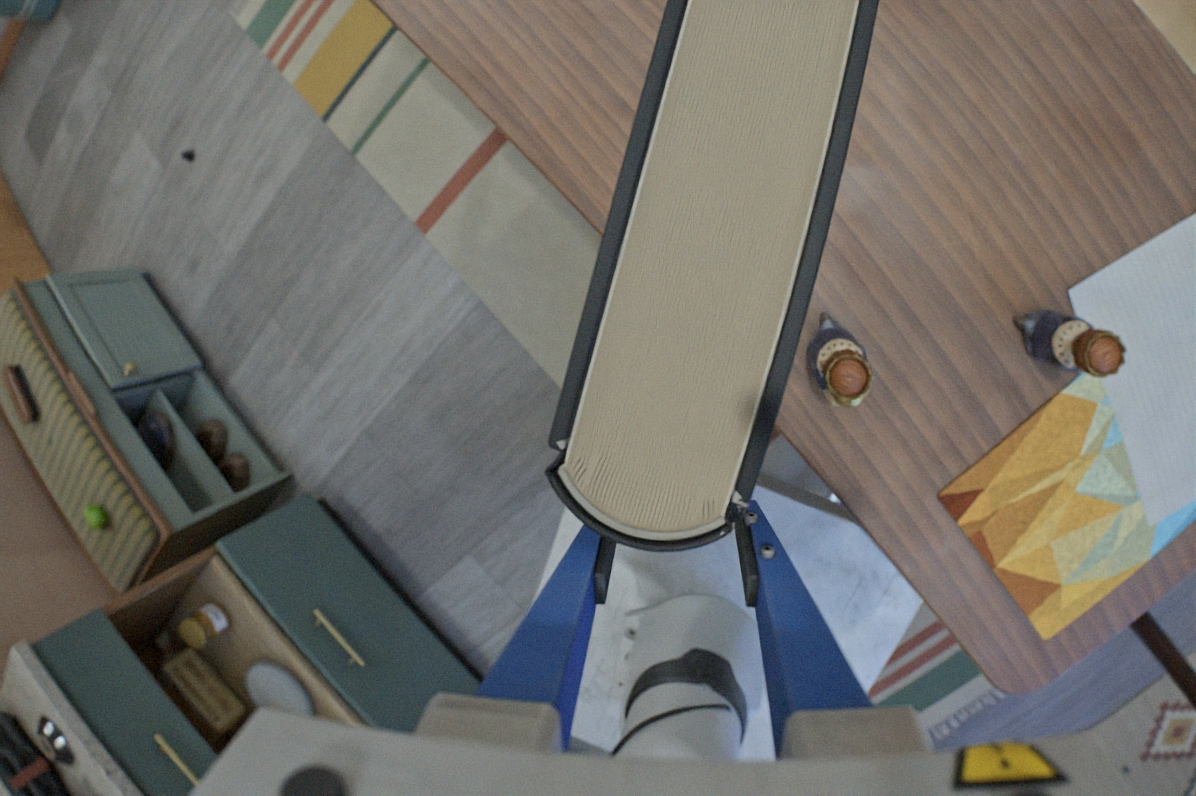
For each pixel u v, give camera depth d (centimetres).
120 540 117.9
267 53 137.0
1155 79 35.7
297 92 137.1
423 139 130.6
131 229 159.7
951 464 45.8
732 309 11.2
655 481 11.6
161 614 117.9
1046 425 42.9
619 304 11.5
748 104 10.8
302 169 140.4
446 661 140.8
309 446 154.4
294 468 157.3
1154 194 37.6
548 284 129.5
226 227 149.5
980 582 46.6
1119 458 41.6
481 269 132.7
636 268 11.4
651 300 11.4
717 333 11.2
